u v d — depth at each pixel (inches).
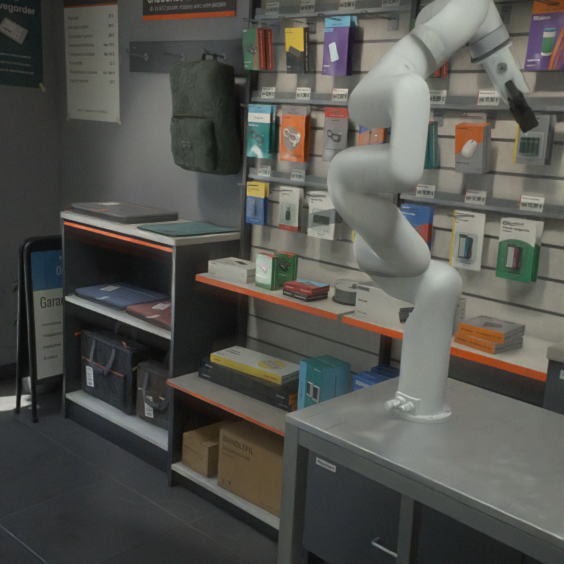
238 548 98.49
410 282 59.32
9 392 146.16
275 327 113.34
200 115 110.78
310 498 91.69
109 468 117.89
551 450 56.74
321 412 61.02
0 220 145.41
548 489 50.78
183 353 112.48
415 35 54.26
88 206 124.40
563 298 82.35
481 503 48.51
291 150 102.63
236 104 110.05
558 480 52.14
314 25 100.97
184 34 120.79
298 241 107.88
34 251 128.85
